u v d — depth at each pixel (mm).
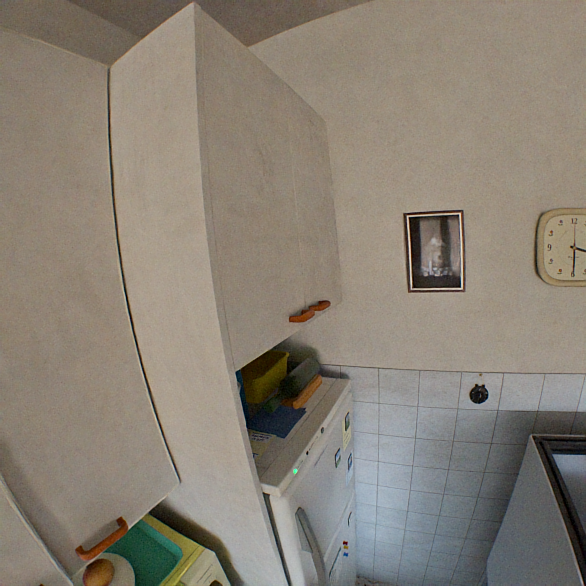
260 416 801
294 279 676
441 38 659
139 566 527
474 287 835
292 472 591
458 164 761
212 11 686
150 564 536
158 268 469
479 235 791
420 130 777
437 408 969
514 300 789
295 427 749
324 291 854
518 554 569
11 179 305
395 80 758
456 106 711
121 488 478
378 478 1146
